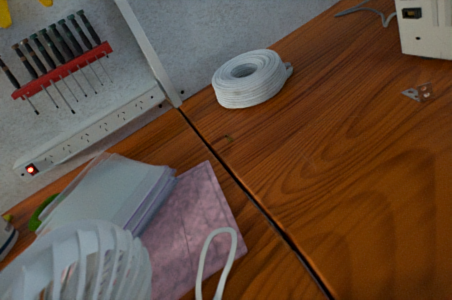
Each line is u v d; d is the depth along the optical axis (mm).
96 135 580
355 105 416
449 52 396
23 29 521
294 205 314
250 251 286
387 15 618
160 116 667
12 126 543
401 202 273
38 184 584
